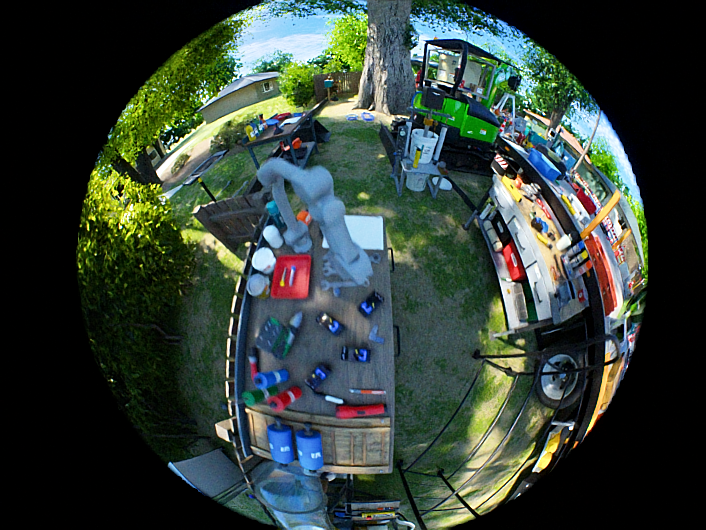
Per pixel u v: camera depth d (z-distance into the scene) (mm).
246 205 1214
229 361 599
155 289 811
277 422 419
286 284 757
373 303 653
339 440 433
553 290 652
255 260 737
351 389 556
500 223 1373
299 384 558
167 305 1305
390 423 481
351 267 479
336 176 2268
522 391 922
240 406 446
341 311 706
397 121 2593
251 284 686
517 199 997
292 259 807
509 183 1044
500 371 1090
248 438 382
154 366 551
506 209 1096
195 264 1526
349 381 572
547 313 675
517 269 1165
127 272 502
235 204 1180
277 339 459
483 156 2083
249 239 1584
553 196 874
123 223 425
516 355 696
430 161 1803
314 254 834
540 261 781
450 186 2219
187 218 2037
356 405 523
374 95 3781
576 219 714
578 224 717
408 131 1485
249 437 392
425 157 1678
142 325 604
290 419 468
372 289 751
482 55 711
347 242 450
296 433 401
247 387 526
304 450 341
